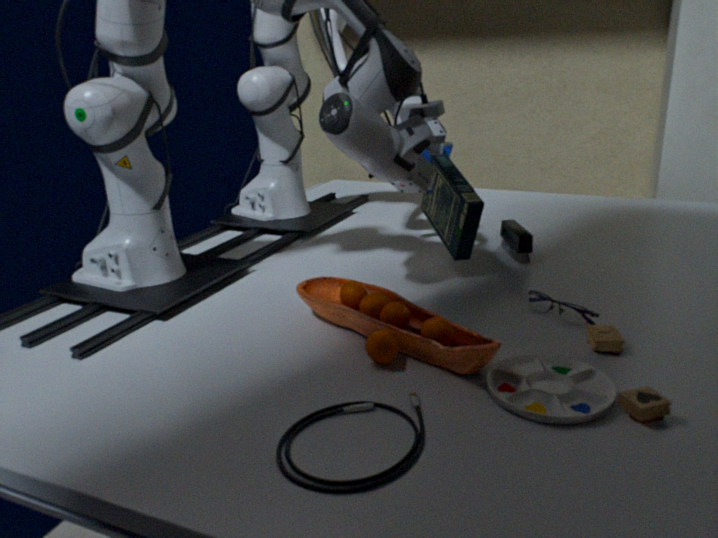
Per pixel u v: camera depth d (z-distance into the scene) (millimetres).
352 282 1087
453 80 2851
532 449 738
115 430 800
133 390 894
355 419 808
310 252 1481
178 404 855
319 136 3198
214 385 901
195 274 1277
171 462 734
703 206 1785
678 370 905
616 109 2632
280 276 1329
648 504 645
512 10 2663
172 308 1171
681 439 748
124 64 1119
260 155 1691
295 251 1491
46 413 842
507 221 1449
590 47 2595
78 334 1079
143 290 1198
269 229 1662
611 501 651
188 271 1295
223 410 837
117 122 1077
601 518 628
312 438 771
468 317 1101
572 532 611
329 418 812
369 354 932
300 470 704
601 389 852
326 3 1019
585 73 2633
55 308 1194
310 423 799
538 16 2632
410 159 1091
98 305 1153
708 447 732
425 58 2867
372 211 1836
